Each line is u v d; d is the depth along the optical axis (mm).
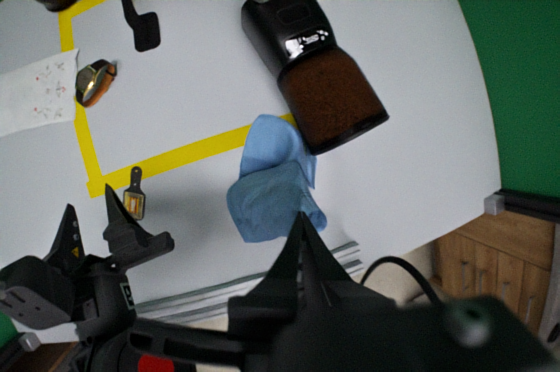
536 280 613
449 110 434
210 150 397
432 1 404
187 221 406
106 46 354
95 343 134
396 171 435
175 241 408
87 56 352
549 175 332
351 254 422
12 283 92
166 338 97
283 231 205
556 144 302
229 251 419
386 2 395
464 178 456
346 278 118
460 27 417
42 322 112
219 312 411
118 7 346
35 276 104
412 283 1438
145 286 411
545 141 326
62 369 657
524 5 263
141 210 393
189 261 414
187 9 363
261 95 395
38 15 322
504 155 444
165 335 98
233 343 90
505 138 429
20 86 331
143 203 393
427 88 424
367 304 93
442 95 429
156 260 408
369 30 399
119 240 183
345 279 118
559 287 490
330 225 433
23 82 330
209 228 411
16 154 353
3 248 367
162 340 96
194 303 403
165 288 415
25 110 339
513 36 318
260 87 393
